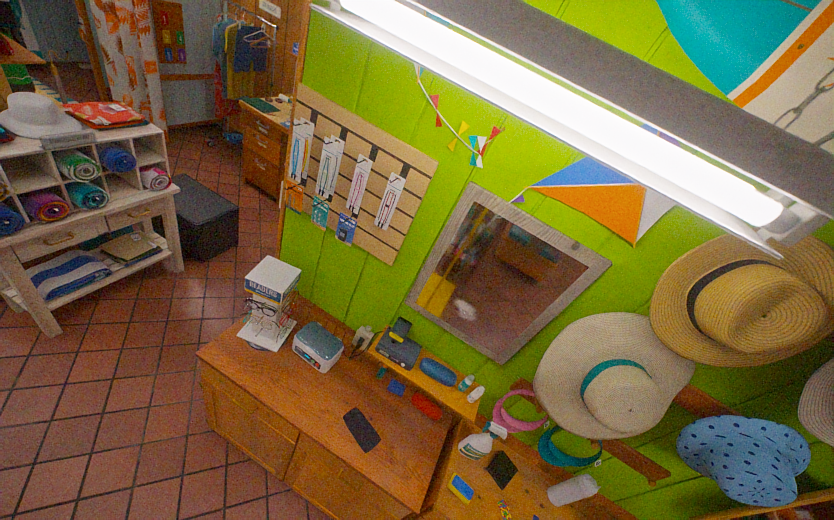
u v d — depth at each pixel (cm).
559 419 100.0
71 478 151.5
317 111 98.0
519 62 72.6
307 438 126.3
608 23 63.5
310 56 92.1
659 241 79.1
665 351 86.9
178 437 177.0
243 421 150.7
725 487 84.3
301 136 97.8
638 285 86.5
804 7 50.0
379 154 96.7
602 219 80.4
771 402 87.5
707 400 92.8
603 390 83.4
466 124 82.4
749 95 58.2
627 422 82.9
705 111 30.3
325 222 114.6
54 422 163.1
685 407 96.8
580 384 92.6
